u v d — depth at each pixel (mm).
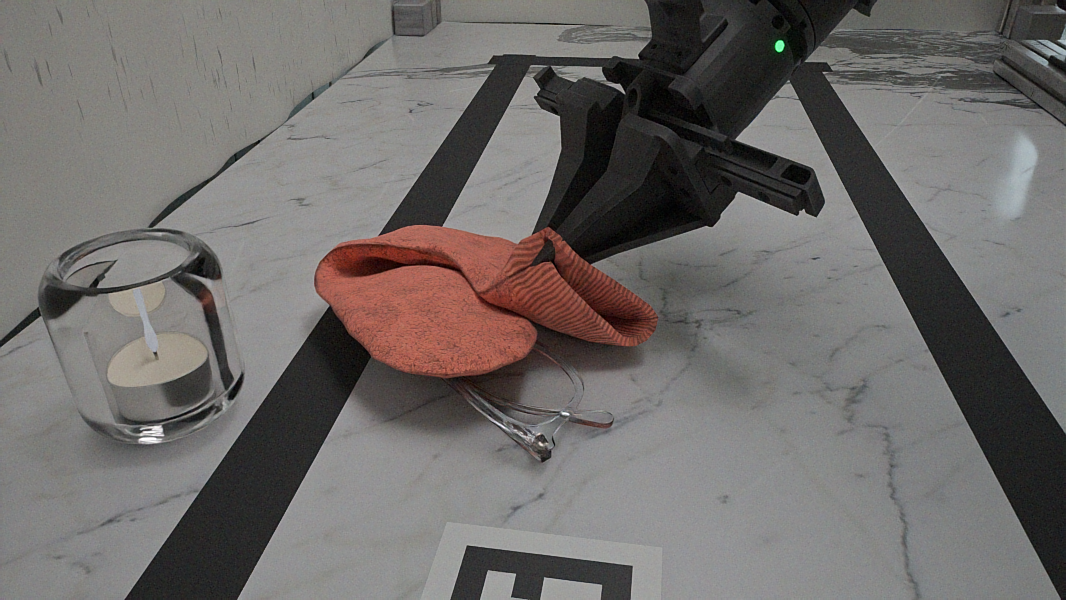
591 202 347
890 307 416
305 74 744
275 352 385
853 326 400
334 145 635
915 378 363
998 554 276
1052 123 661
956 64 822
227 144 608
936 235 487
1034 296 424
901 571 270
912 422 336
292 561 276
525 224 506
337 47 803
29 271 417
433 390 358
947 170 576
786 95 738
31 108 408
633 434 331
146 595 264
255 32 627
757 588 264
